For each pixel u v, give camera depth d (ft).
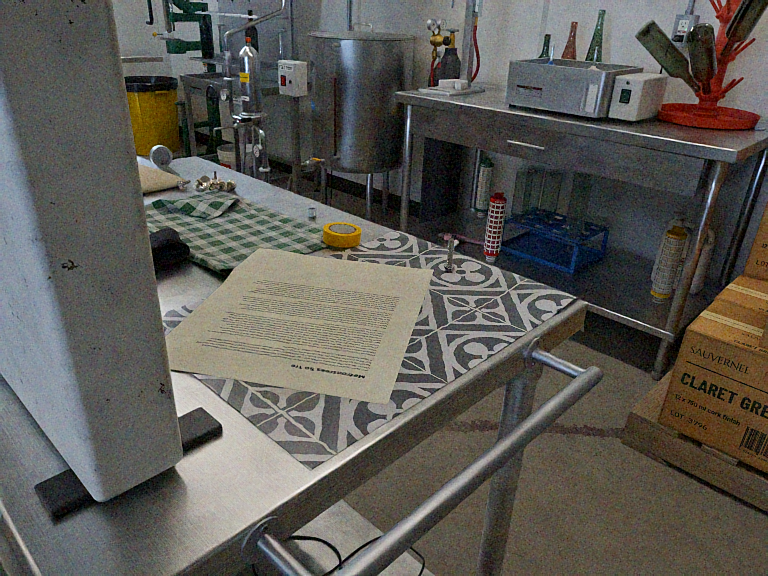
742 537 4.894
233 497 1.448
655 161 6.126
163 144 15.481
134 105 14.810
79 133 1.058
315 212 3.284
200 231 3.020
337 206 12.253
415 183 11.538
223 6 12.531
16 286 1.254
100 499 1.366
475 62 9.771
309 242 2.920
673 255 6.927
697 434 5.330
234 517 1.393
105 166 1.111
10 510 1.391
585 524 4.964
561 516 5.033
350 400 1.805
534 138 7.022
